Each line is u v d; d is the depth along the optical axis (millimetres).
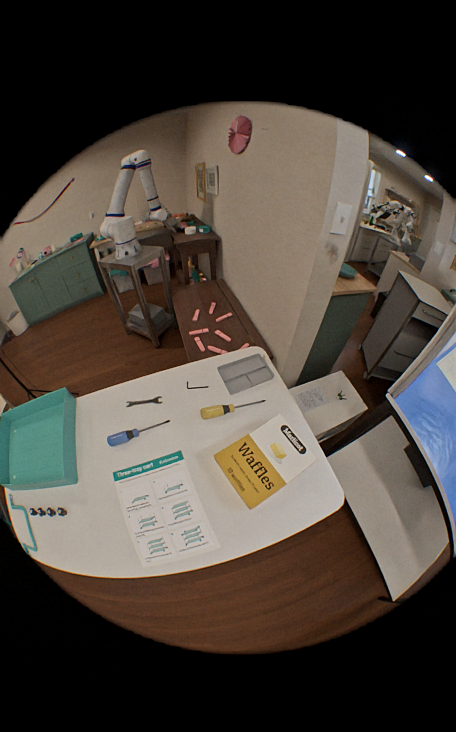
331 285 735
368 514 836
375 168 1937
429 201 2345
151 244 2398
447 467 391
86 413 582
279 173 545
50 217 1282
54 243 1594
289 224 650
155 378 677
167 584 748
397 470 968
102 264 1203
